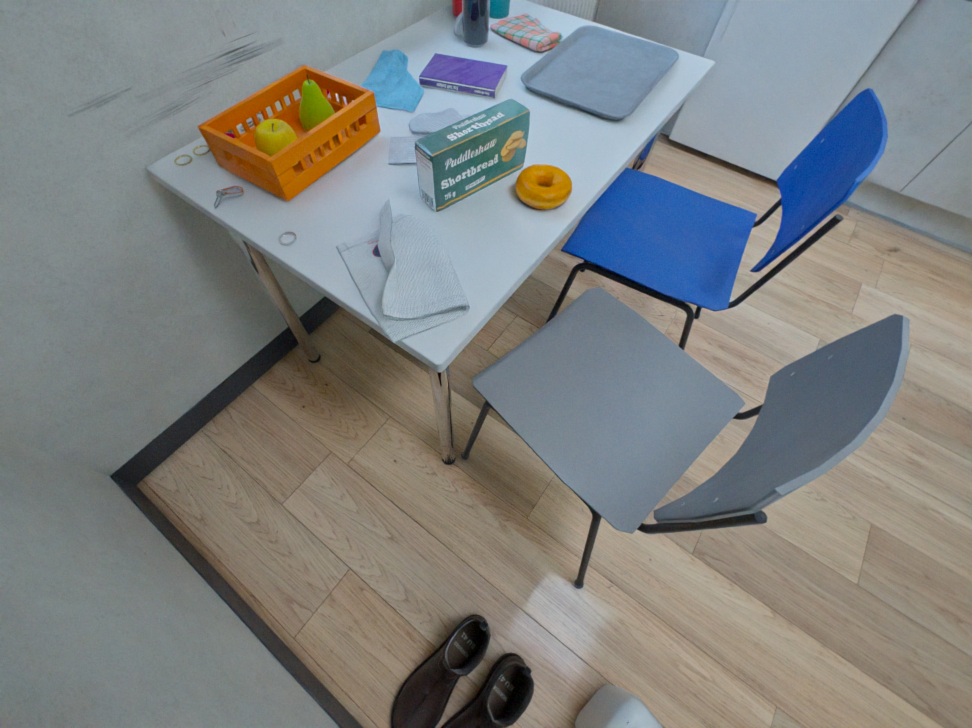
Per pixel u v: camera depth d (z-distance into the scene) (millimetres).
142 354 1019
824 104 1632
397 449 1277
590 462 803
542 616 1062
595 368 910
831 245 1763
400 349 1461
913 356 1486
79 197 762
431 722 923
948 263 1723
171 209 900
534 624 1053
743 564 1133
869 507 1216
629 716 795
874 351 571
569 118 914
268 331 1320
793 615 1074
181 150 830
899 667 1022
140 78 745
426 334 617
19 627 488
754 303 1595
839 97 1593
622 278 1068
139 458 1166
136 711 510
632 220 1150
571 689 988
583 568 987
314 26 943
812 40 1532
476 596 1082
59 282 805
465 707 951
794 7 1502
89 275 840
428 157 667
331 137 763
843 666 1021
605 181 806
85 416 984
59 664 485
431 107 925
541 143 865
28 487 768
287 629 1038
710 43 1713
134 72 734
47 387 885
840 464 1280
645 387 893
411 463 1256
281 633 1033
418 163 703
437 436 1300
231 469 1237
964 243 1748
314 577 1097
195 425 1270
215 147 749
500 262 693
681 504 598
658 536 1165
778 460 551
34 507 726
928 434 1335
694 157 2058
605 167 828
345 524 1165
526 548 1142
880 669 1020
